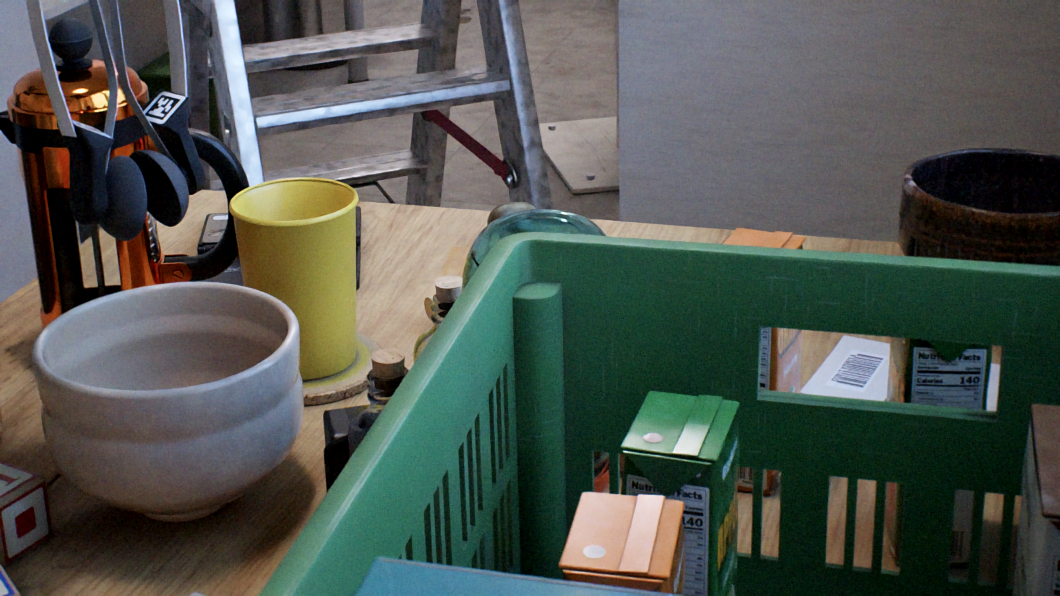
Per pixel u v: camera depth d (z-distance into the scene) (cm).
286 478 80.9
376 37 245.6
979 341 60.4
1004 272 59.2
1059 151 181.7
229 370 82.9
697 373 64.1
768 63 188.9
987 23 179.4
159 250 95.1
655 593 34.8
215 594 71.6
